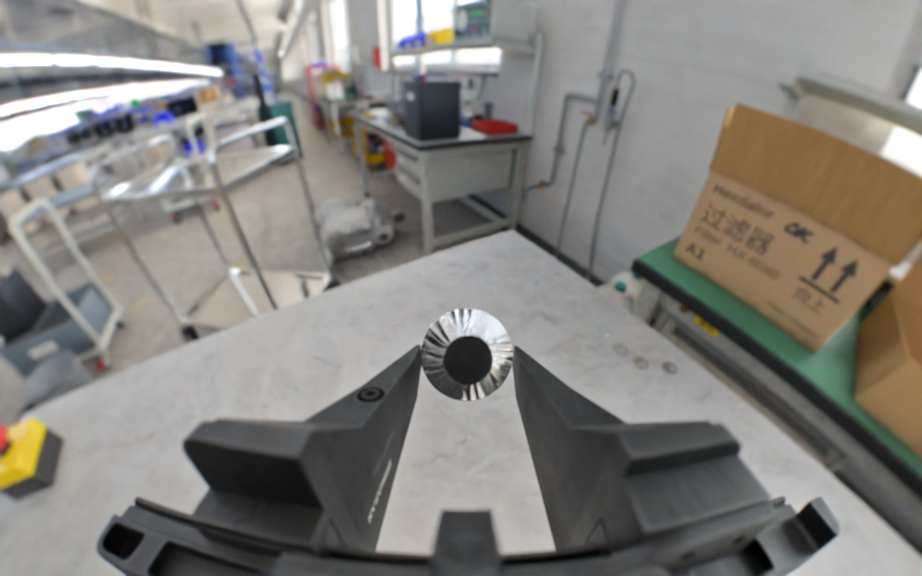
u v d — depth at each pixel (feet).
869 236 0.794
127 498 0.590
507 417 1.001
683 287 1.476
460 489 0.807
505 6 3.559
